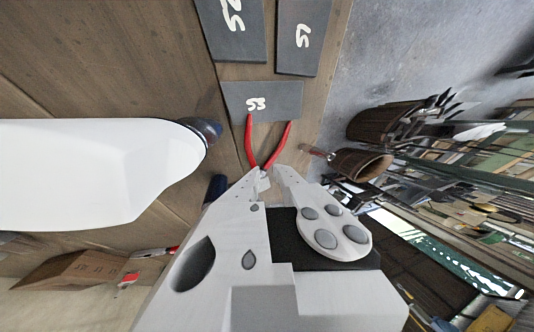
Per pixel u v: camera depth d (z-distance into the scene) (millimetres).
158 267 356
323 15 109
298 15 104
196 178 191
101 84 100
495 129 735
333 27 122
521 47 1321
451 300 2167
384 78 1049
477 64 1284
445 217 2563
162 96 116
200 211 247
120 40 89
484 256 1967
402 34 863
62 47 84
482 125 646
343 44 792
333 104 1061
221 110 139
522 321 2057
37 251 171
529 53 1428
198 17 93
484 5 907
